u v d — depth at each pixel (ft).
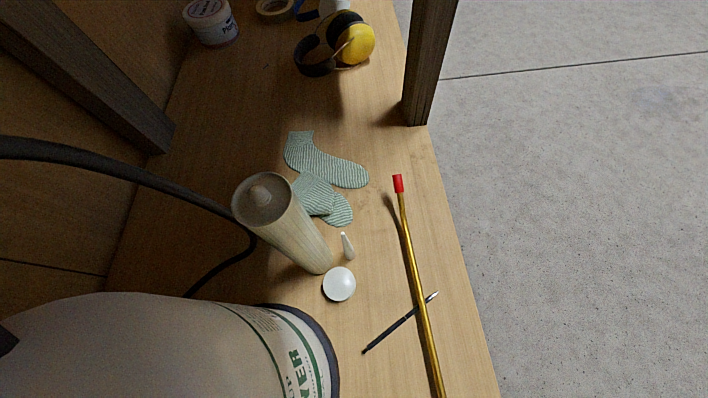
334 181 1.505
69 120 1.301
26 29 1.002
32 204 1.117
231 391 0.386
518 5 3.210
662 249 1.782
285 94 1.890
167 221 1.474
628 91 2.457
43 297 1.121
